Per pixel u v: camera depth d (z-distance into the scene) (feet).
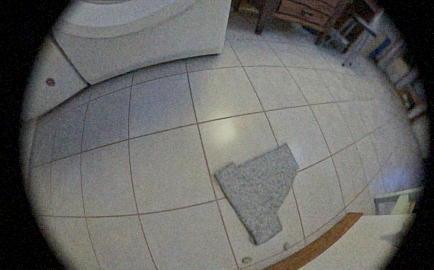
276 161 1.515
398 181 1.740
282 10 1.894
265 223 1.208
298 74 2.165
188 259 1.051
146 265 0.940
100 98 1.540
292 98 1.913
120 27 0.908
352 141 1.835
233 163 1.442
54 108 1.345
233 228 1.232
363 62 3.710
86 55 1.039
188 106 1.643
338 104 2.090
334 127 1.860
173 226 1.166
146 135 1.459
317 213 1.357
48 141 1.141
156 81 1.731
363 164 1.710
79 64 1.075
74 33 0.640
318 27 2.275
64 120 1.319
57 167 1.070
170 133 1.500
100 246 0.892
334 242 0.976
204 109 1.654
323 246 1.002
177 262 1.020
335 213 1.369
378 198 1.398
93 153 1.270
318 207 1.386
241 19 2.764
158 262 0.984
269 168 1.468
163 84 1.723
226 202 1.322
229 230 1.220
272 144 1.603
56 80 0.979
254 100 1.793
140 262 0.940
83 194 1.069
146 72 1.777
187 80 1.786
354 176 1.602
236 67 1.985
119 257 0.903
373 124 2.170
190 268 1.012
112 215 1.079
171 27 1.287
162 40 1.413
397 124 2.642
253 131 1.630
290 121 1.756
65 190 1.007
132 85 1.676
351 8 2.043
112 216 1.076
